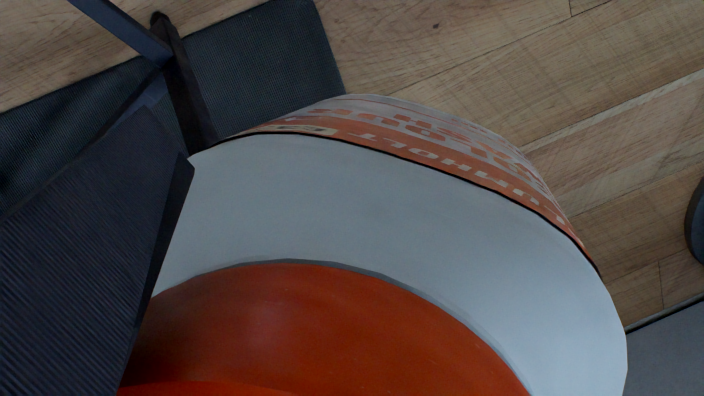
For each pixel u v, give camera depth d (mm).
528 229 109
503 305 83
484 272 86
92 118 1249
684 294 1807
